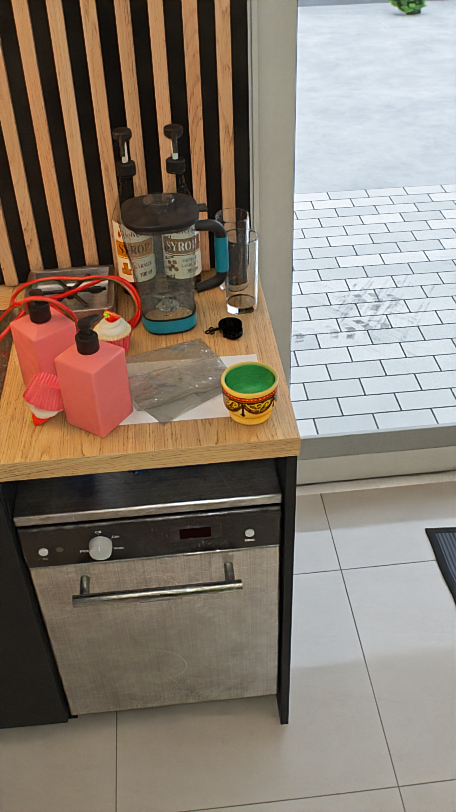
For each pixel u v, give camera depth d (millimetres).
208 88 1421
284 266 1916
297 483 2374
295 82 1649
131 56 1363
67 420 1262
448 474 2401
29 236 1550
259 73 1629
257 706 1831
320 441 2279
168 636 1567
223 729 1789
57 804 1664
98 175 1501
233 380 1271
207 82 1415
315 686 1867
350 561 2162
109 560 1407
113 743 1769
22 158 1460
